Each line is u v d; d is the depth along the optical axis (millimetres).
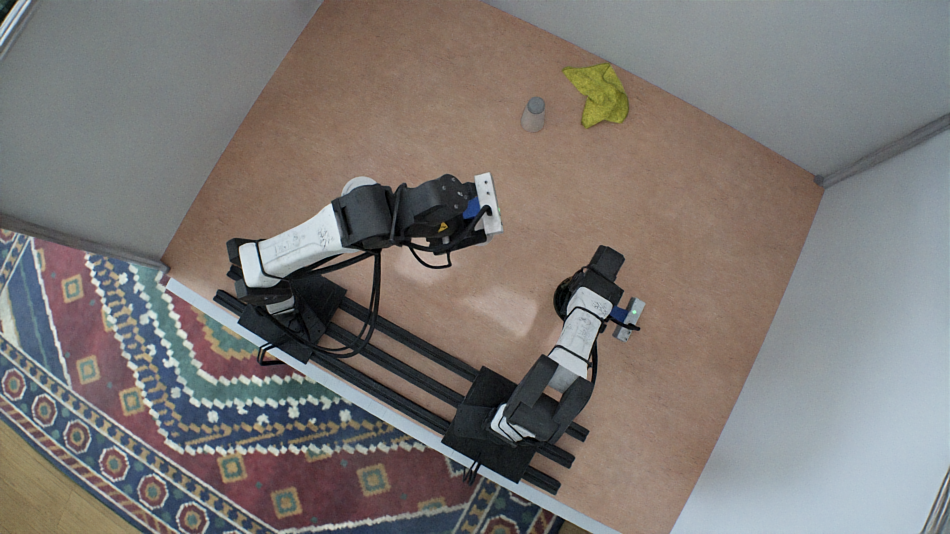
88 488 1928
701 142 1293
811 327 1048
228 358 1992
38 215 846
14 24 614
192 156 1198
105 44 807
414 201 705
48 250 2061
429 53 1332
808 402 932
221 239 1276
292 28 1300
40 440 1953
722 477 1090
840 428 806
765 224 1264
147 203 1126
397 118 1310
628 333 1055
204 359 1993
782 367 1085
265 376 1981
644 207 1272
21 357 2002
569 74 1306
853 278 977
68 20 713
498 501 1913
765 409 1067
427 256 1263
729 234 1261
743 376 1216
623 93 1276
